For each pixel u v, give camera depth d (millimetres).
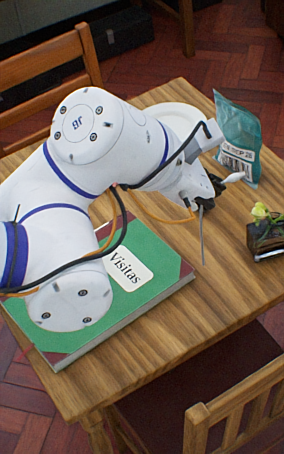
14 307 1322
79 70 3158
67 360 1248
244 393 1051
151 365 1235
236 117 1424
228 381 1511
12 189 873
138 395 1511
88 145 804
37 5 3250
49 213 814
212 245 1413
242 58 3121
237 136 1455
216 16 3395
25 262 755
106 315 1287
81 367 1247
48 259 766
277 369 1062
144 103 1760
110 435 1934
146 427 1456
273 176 1531
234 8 3433
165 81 3057
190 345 1256
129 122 824
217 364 1544
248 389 1047
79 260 757
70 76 3163
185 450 1147
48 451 1917
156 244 1394
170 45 3254
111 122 797
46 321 780
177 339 1267
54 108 3007
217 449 1283
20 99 3000
